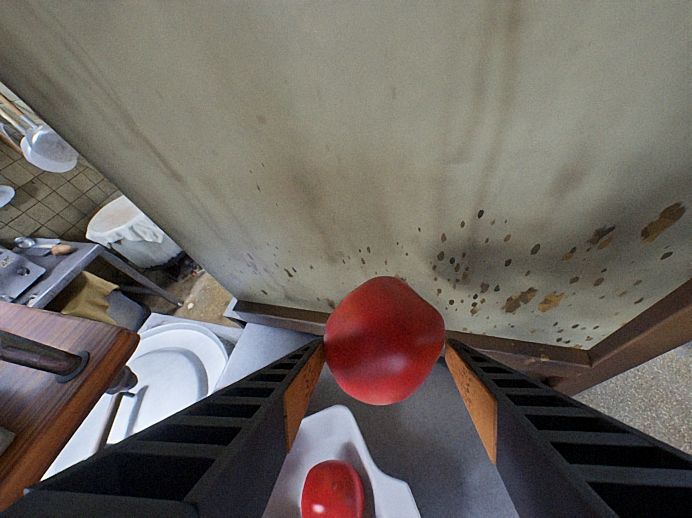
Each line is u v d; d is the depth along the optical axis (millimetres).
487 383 84
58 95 177
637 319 212
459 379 109
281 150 169
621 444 56
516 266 201
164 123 174
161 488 57
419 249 213
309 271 285
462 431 302
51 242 1426
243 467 59
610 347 241
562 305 226
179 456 56
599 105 112
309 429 302
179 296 1876
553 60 104
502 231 178
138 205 263
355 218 202
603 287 197
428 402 326
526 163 138
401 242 211
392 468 294
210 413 77
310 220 217
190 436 67
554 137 125
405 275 247
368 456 265
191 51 134
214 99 152
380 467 296
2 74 174
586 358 270
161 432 66
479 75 113
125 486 58
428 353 110
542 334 272
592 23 94
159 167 210
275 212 220
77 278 1506
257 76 136
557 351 280
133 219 1568
